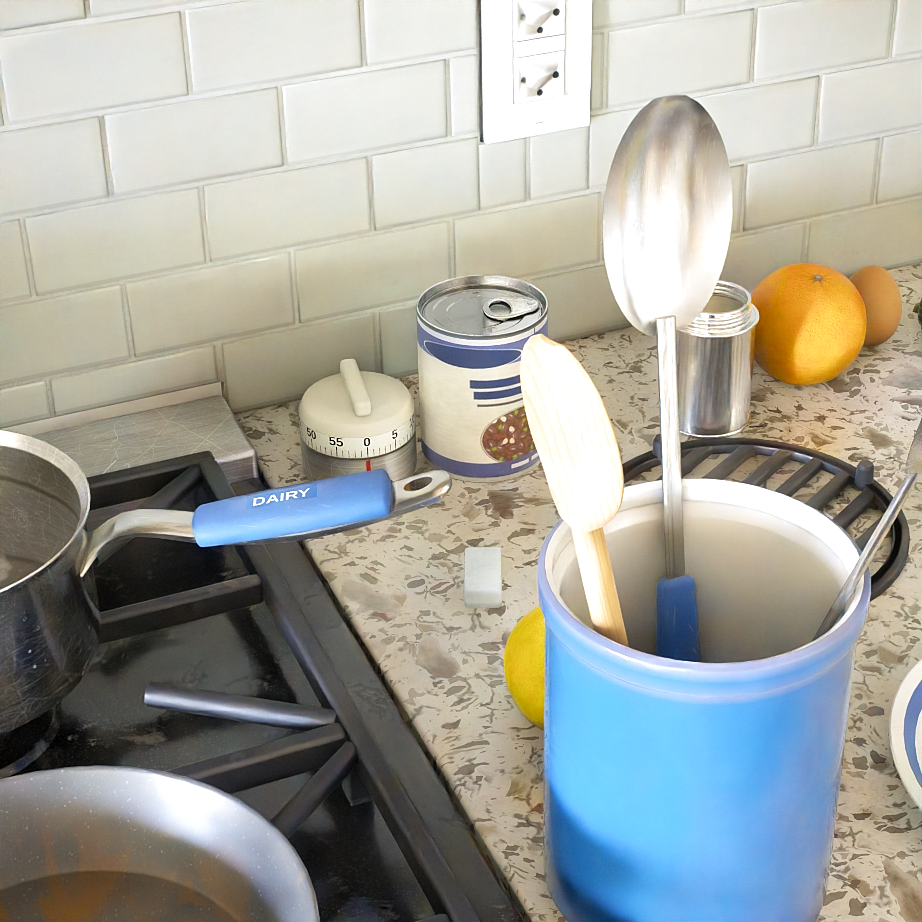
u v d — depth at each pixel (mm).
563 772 774
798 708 722
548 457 669
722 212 782
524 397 665
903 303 1291
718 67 1192
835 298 1156
